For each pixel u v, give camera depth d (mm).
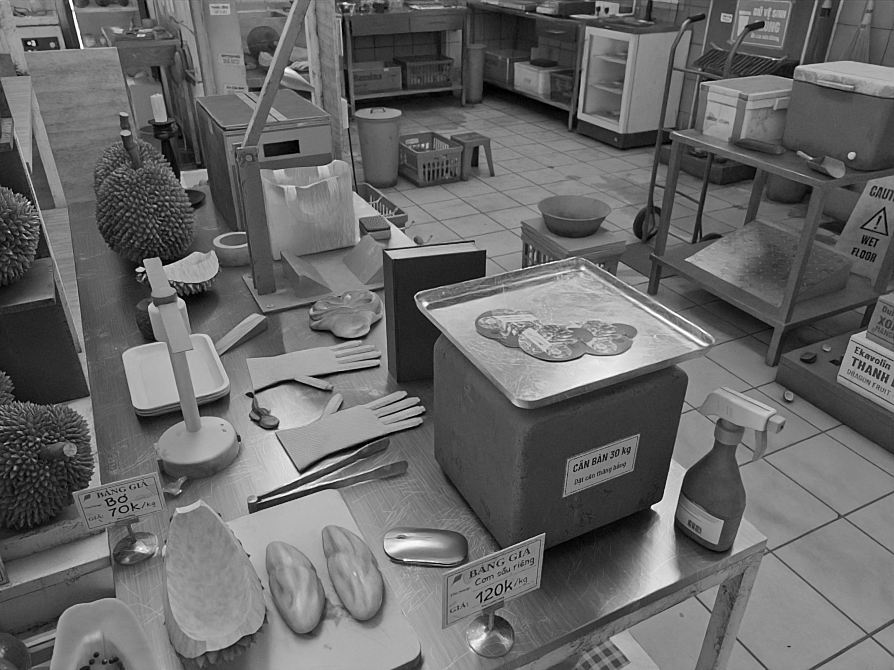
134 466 1057
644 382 842
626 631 1252
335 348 1338
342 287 1566
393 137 4506
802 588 1854
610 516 932
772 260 3025
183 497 1001
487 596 766
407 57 6733
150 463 1063
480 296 957
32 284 1055
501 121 6279
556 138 5783
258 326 1391
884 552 1962
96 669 731
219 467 1046
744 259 3080
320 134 1770
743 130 2765
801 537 2010
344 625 800
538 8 5968
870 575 1893
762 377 2721
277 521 939
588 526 919
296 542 907
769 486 2191
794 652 1690
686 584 892
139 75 6185
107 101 2057
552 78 6242
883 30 4051
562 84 6315
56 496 880
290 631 793
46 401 1175
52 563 891
